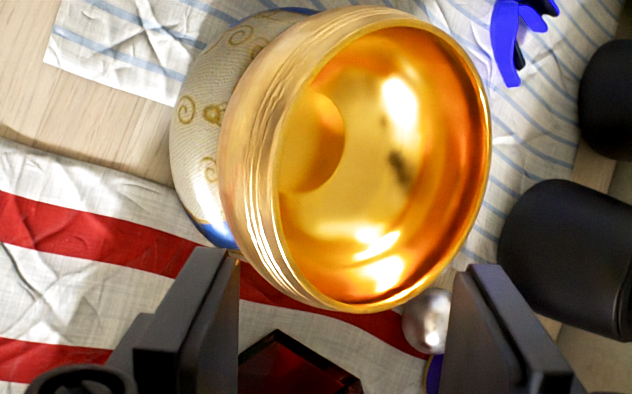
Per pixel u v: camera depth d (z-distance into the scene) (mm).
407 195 336
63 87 270
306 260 313
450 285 457
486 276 100
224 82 280
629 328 408
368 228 333
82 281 292
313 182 326
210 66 281
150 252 310
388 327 424
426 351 406
